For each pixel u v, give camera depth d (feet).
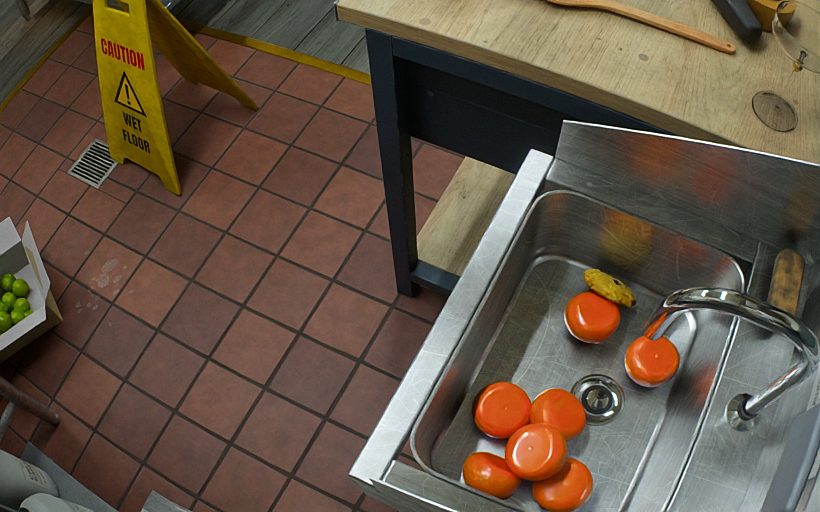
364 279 5.478
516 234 2.426
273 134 6.215
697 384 2.295
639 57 2.671
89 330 5.270
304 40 6.822
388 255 5.580
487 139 3.465
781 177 2.052
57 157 6.189
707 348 2.395
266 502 4.603
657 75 2.622
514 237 2.437
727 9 2.703
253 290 5.448
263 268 5.539
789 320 1.503
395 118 3.411
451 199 5.286
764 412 2.060
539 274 2.814
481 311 2.304
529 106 3.101
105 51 5.063
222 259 5.586
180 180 5.990
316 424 4.901
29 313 5.156
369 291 5.426
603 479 2.388
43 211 5.872
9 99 6.661
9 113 6.556
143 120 5.413
